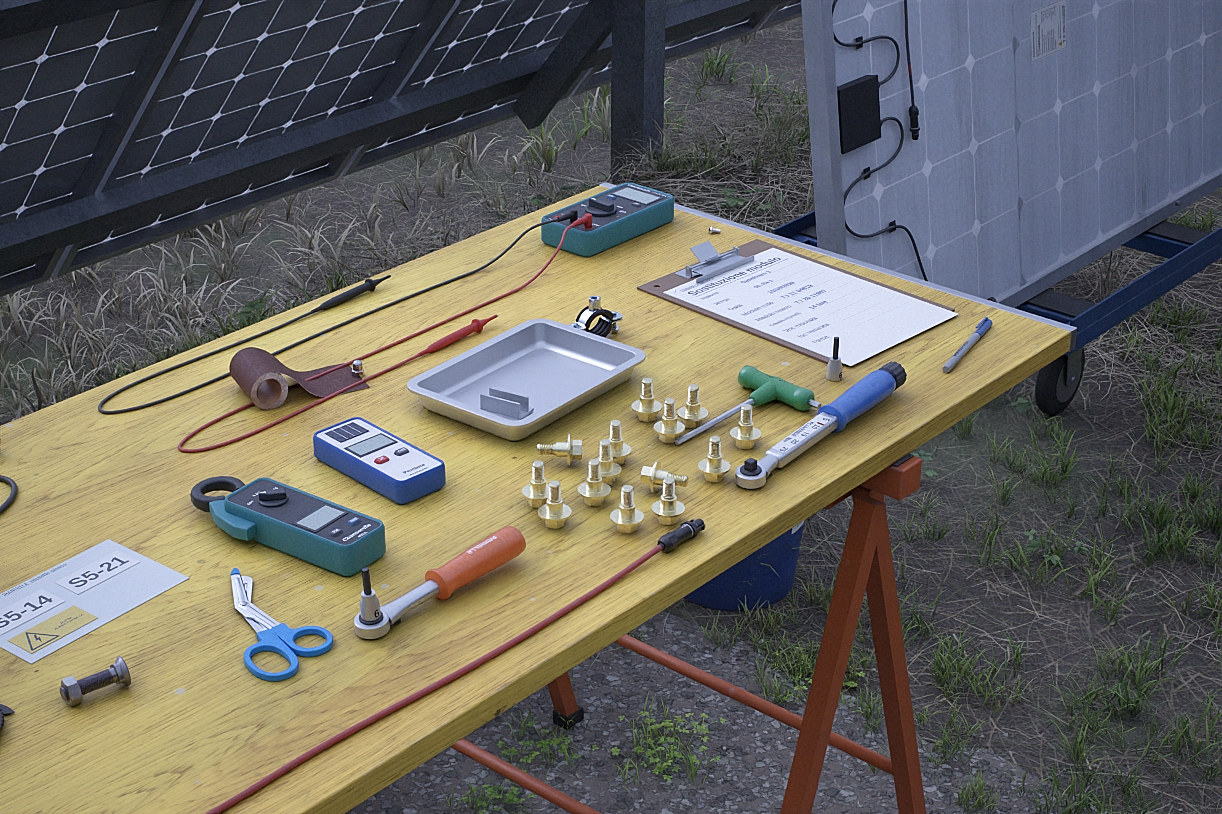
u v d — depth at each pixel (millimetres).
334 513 1982
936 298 2550
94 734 1715
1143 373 4279
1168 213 4418
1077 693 3229
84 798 1637
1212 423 4076
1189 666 3300
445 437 2202
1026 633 3383
